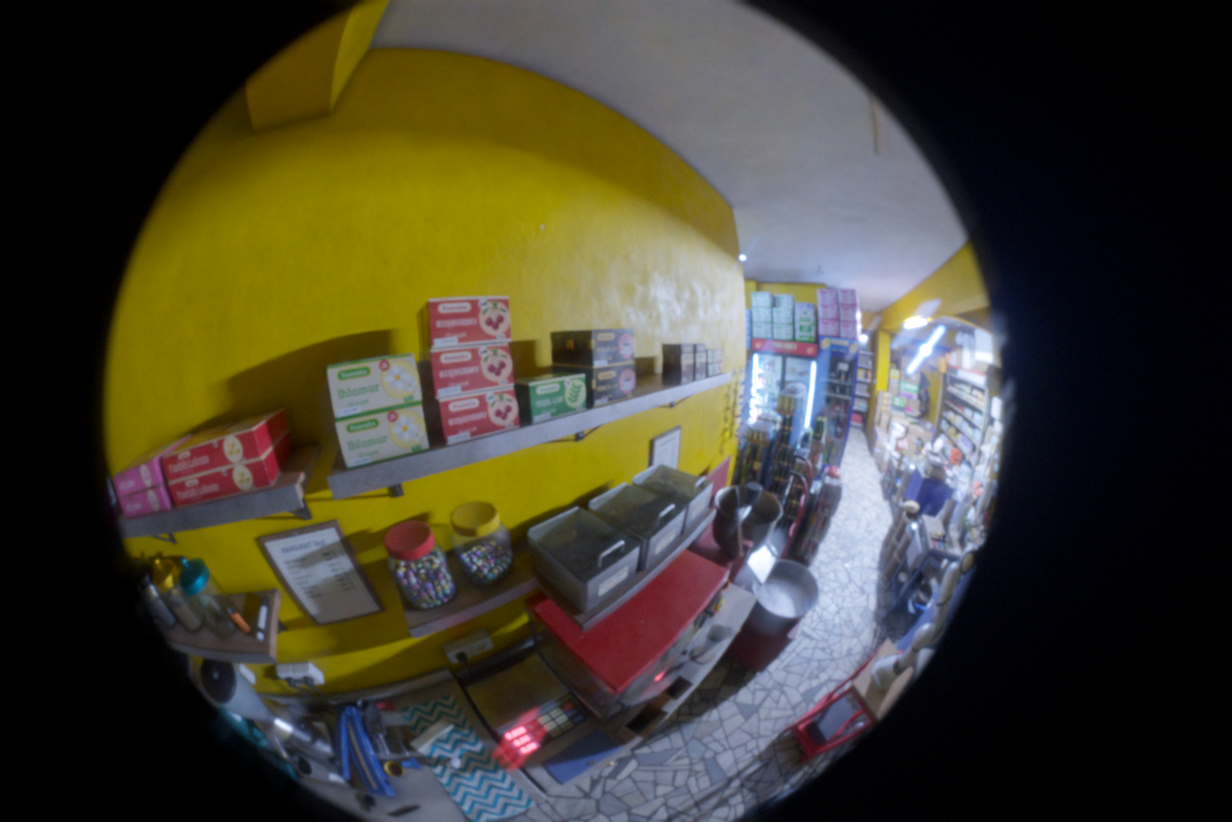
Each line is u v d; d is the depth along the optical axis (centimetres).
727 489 147.2
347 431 30.1
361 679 46.7
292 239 30.3
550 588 59.6
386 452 33.7
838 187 60.7
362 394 30.7
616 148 71.5
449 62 30.1
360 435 31.3
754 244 203.9
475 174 49.2
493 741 41.9
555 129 56.8
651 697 59.1
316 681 33.0
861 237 95.3
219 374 25.6
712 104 49.4
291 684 24.7
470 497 64.8
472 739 41.5
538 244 63.2
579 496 87.4
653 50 28.5
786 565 122.2
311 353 38.9
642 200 83.0
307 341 37.9
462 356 38.4
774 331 310.5
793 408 180.5
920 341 219.6
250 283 26.8
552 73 46.3
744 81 28.3
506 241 58.2
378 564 52.0
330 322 40.2
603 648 52.7
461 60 31.4
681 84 43.2
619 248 79.7
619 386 58.9
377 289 44.5
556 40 28.8
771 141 57.4
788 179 81.5
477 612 48.0
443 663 65.8
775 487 206.4
